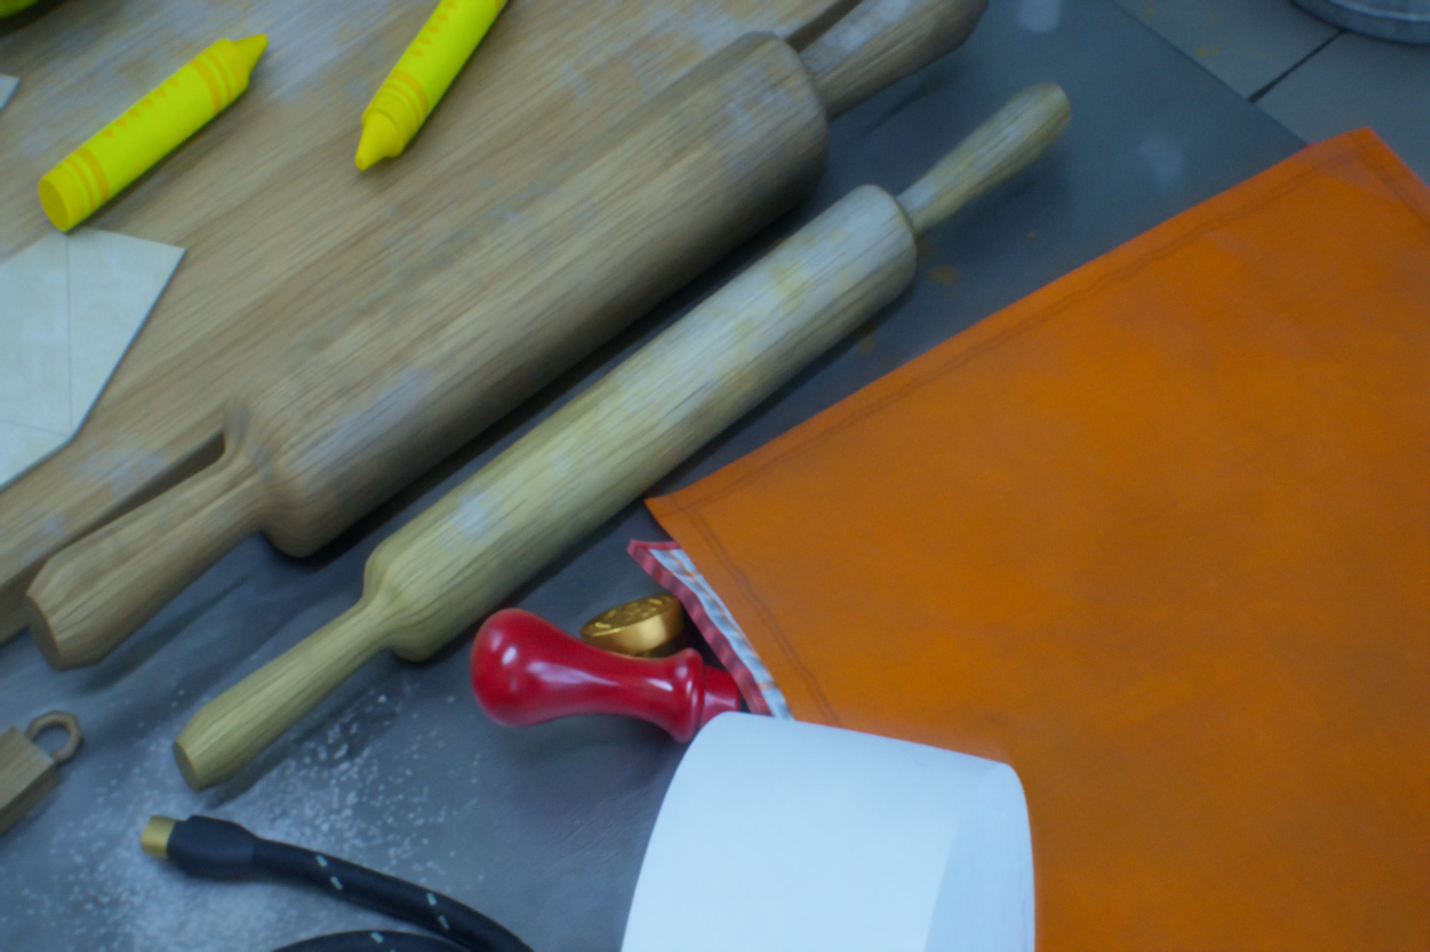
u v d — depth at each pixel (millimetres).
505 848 1083
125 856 1096
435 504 1133
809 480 1159
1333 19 2735
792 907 865
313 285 1219
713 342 1165
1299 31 2743
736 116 1210
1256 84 2710
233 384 1192
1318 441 1148
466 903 1071
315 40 1300
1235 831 1054
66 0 1329
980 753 1082
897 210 1198
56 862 1097
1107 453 1154
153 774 1116
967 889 890
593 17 1293
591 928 1060
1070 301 1198
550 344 1180
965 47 1292
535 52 1284
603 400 1151
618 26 1288
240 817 1101
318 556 1167
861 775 891
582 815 1088
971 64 1286
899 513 1146
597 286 1185
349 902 1076
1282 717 1079
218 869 1078
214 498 1138
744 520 1151
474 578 1123
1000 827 917
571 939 1059
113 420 1187
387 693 1127
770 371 1174
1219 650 1098
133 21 1318
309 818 1098
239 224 1242
